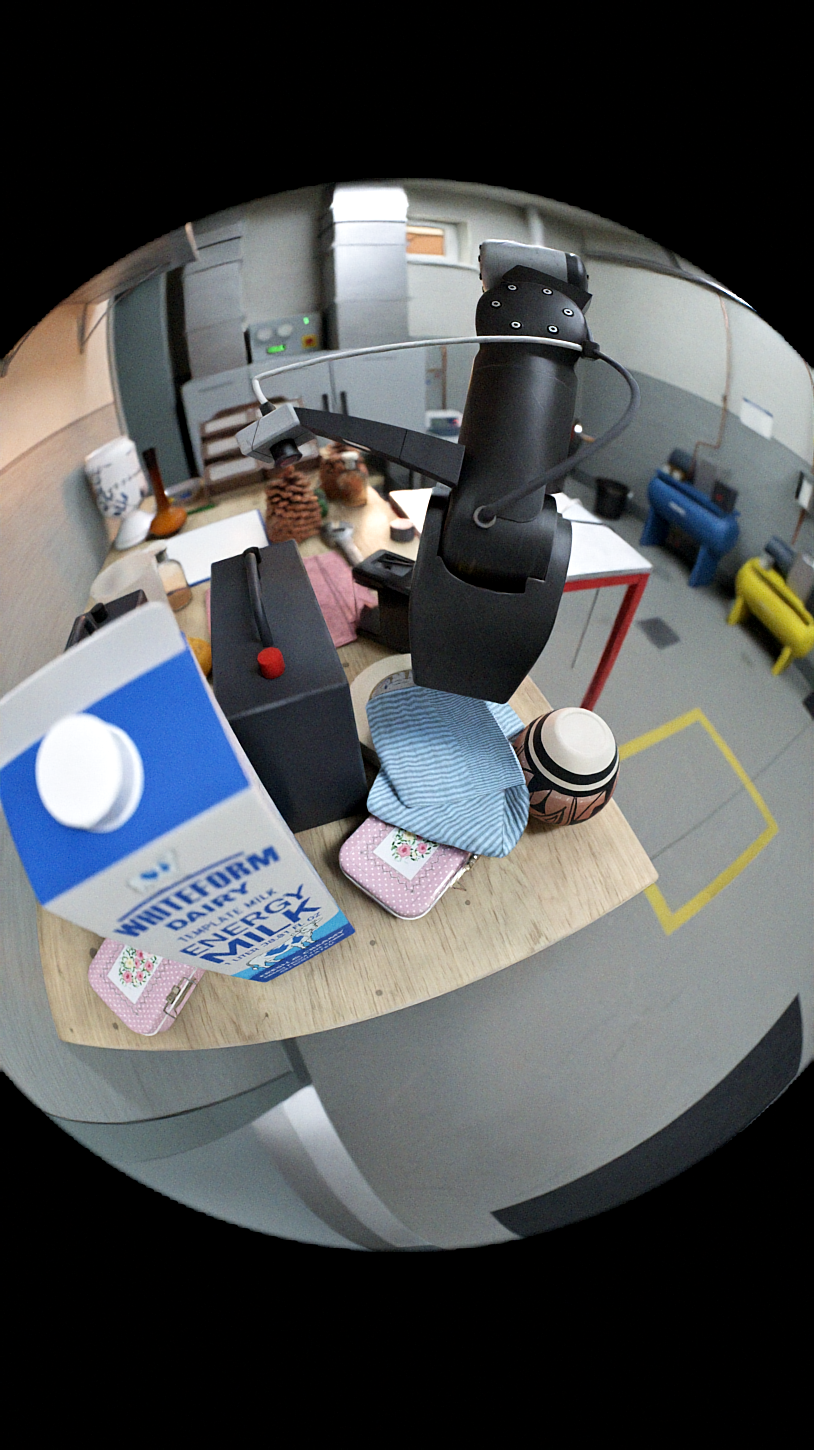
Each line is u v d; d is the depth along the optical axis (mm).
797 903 931
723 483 1570
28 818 84
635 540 2462
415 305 1740
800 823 1139
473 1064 825
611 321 1741
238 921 155
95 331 394
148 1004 209
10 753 85
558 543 207
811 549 1314
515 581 219
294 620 260
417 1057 847
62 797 78
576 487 3031
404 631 427
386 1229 345
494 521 190
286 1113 711
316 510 619
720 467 1568
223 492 769
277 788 275
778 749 1380
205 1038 221
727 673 1674
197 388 1423
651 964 946
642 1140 513
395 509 797
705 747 1416
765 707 1534
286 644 246
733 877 1071
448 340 161
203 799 101
